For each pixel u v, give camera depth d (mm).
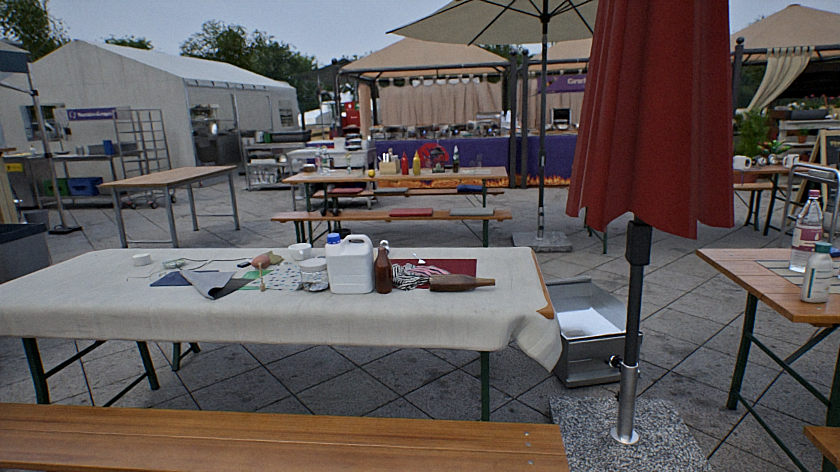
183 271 1996
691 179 1506
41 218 6418
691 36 1451
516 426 1450
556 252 4719
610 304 2729
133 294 1812
